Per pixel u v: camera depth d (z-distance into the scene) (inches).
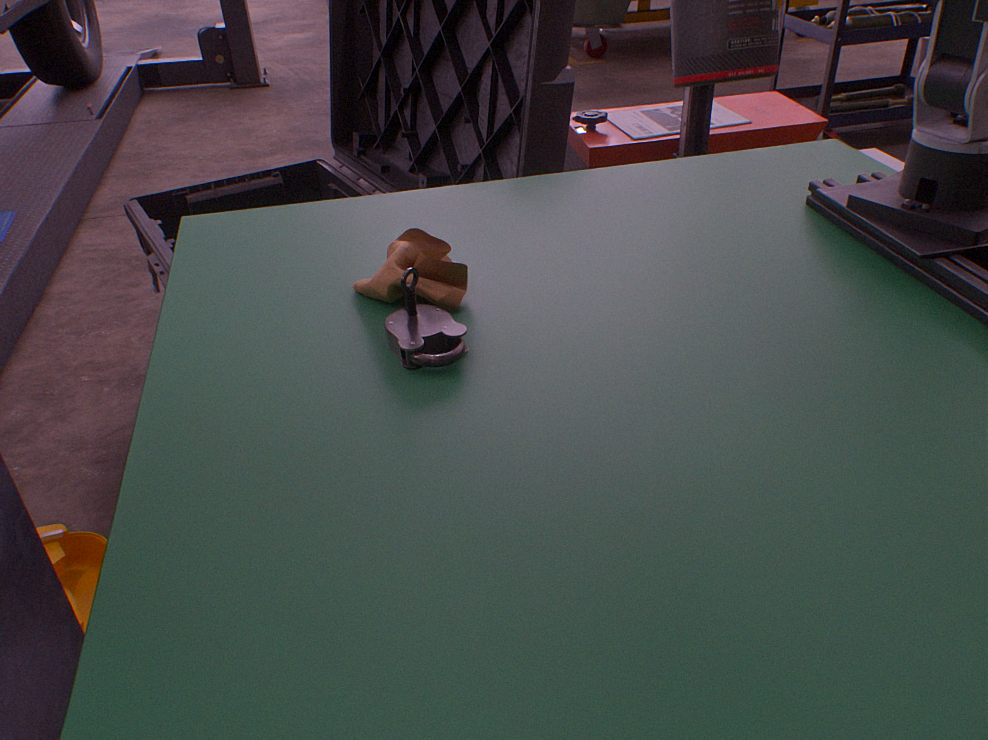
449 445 25.73
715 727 17.49
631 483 23.94
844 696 18.01
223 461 25.51
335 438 26.25
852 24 139.15
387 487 24.20
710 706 17.90
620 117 80.84
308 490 24.23
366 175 87.51
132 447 26.28
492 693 18.35
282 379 29.22
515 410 27.14
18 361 98.66
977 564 20.98
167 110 186.56
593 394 27.73
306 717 18.05
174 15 282.84
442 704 18.17
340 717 18.01
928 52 32.53
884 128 157.26
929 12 141.44
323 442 26.11
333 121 92.68
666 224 39.12
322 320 32.66
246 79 200.23
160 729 17.98
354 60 90.66
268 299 34.31
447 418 26.91
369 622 20.11
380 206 42.36
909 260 33.92
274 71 213.77
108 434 85.90
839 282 33.63
